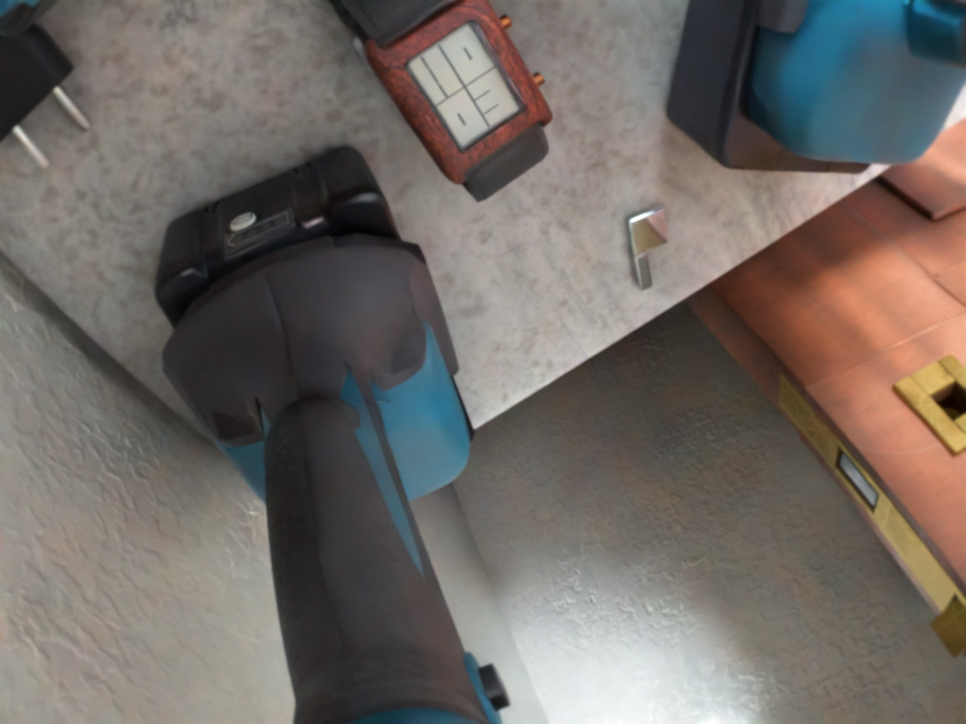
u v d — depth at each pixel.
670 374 0.696
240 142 0.230
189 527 0.278
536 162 0.220
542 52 0.245
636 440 0.669
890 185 0.444
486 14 0.181
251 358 0.188
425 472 0.240
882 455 0.297
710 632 0.529
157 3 0.192
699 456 0.629
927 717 0.411
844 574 0.507
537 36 0.240
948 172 0.441
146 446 0.282
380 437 0.176
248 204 0.228
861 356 0.339
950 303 0.350
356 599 0.124
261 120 0.228
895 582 0.484
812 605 0.505
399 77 0.182
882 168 0.326
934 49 0.176
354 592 0.125
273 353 0.186
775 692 0.477
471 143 0.199
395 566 0.134
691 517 0.597
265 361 0.186
